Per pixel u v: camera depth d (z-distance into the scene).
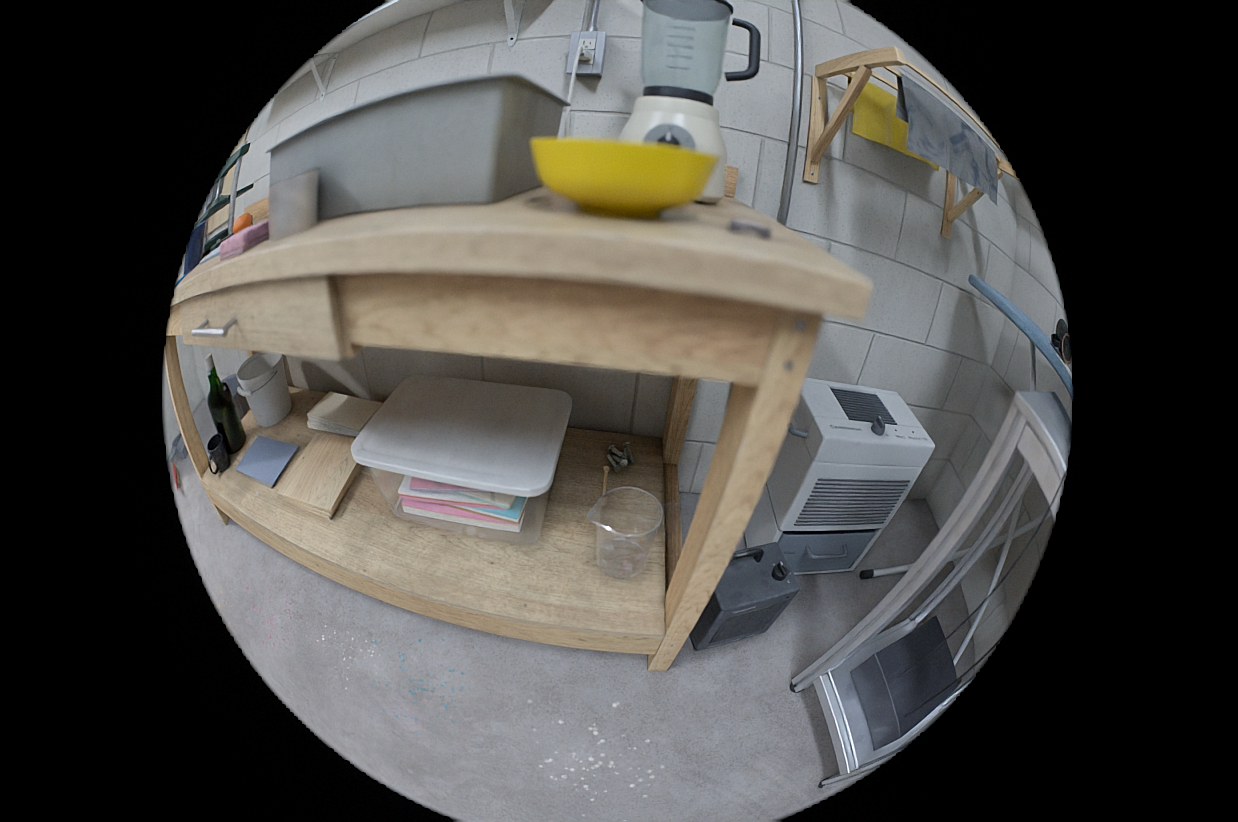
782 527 0.882
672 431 1.024
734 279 0.293
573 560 0.782
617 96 0.701
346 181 0.363
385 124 0.324
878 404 0.870
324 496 0.756
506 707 0.652
